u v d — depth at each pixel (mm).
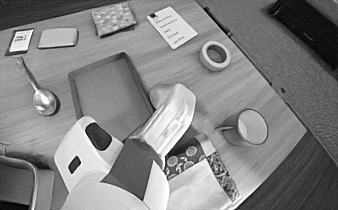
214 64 488
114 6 617
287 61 1423
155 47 549
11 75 412
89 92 414
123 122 373
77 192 97
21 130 324
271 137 376
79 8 1616
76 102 380
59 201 242
